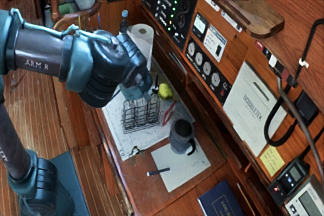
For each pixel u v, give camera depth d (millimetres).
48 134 1759
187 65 944
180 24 939
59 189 637
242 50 680
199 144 933
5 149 364
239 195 812
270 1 281
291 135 565
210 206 752
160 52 1279
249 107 662
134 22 1314
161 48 1259
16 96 1927
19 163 416
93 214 1451
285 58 318
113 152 840
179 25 943
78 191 751
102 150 1131
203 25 808
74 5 2295
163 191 780
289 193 558
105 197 1546
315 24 210
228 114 753
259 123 635
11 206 1315
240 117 703
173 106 958
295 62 296
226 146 927
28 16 2842
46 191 512
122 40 400
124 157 836
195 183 819
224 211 747
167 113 920
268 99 587
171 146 885
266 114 607
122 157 834
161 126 957
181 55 981
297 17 243
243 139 709
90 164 1681
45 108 1915
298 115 374
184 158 879
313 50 242
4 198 1331
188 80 1139
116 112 960
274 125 588
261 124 629
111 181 1410
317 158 344
